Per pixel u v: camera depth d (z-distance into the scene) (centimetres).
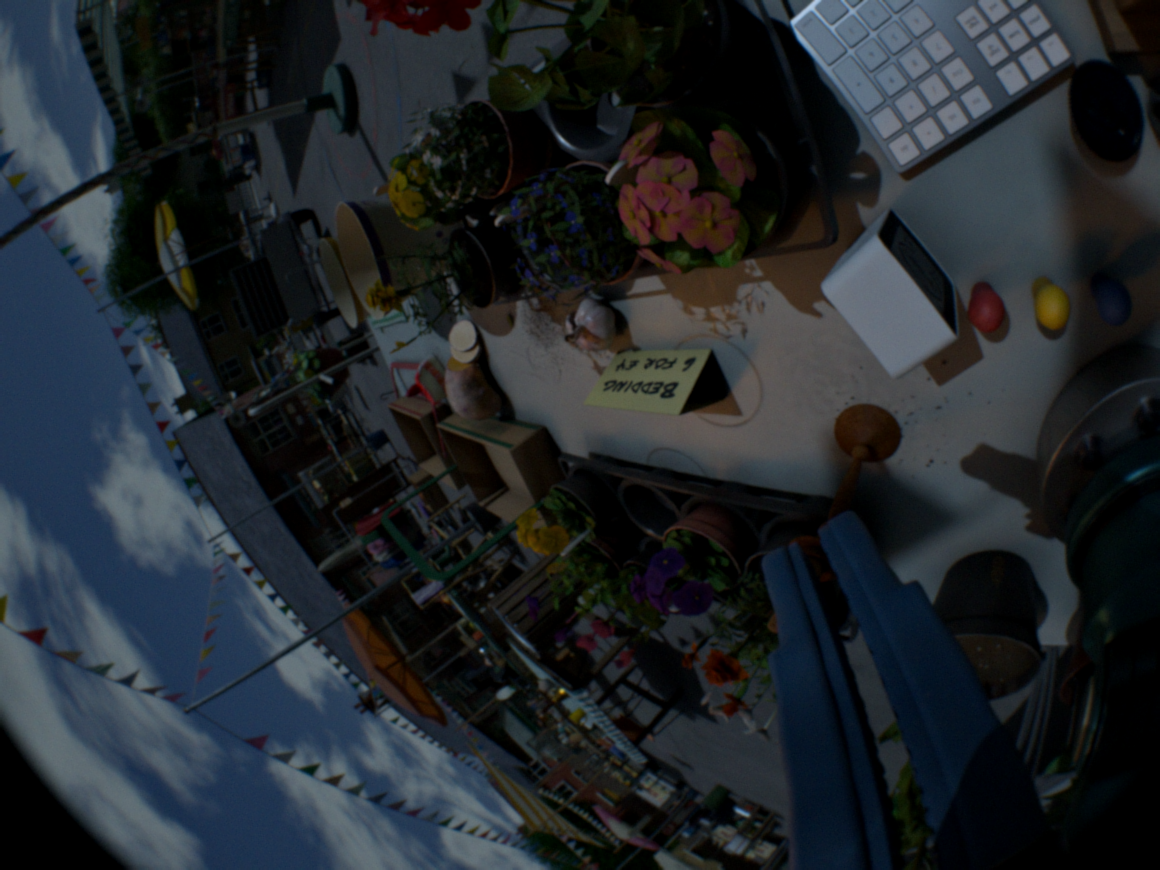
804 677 5.6
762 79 24.5
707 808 433.2
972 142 17.0
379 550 458.8
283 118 388.7
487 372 72.3
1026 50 11.3
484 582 596.7
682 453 46.6
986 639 17.4
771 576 8.9
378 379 468.4
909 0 14.8
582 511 52.8
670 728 378.0
